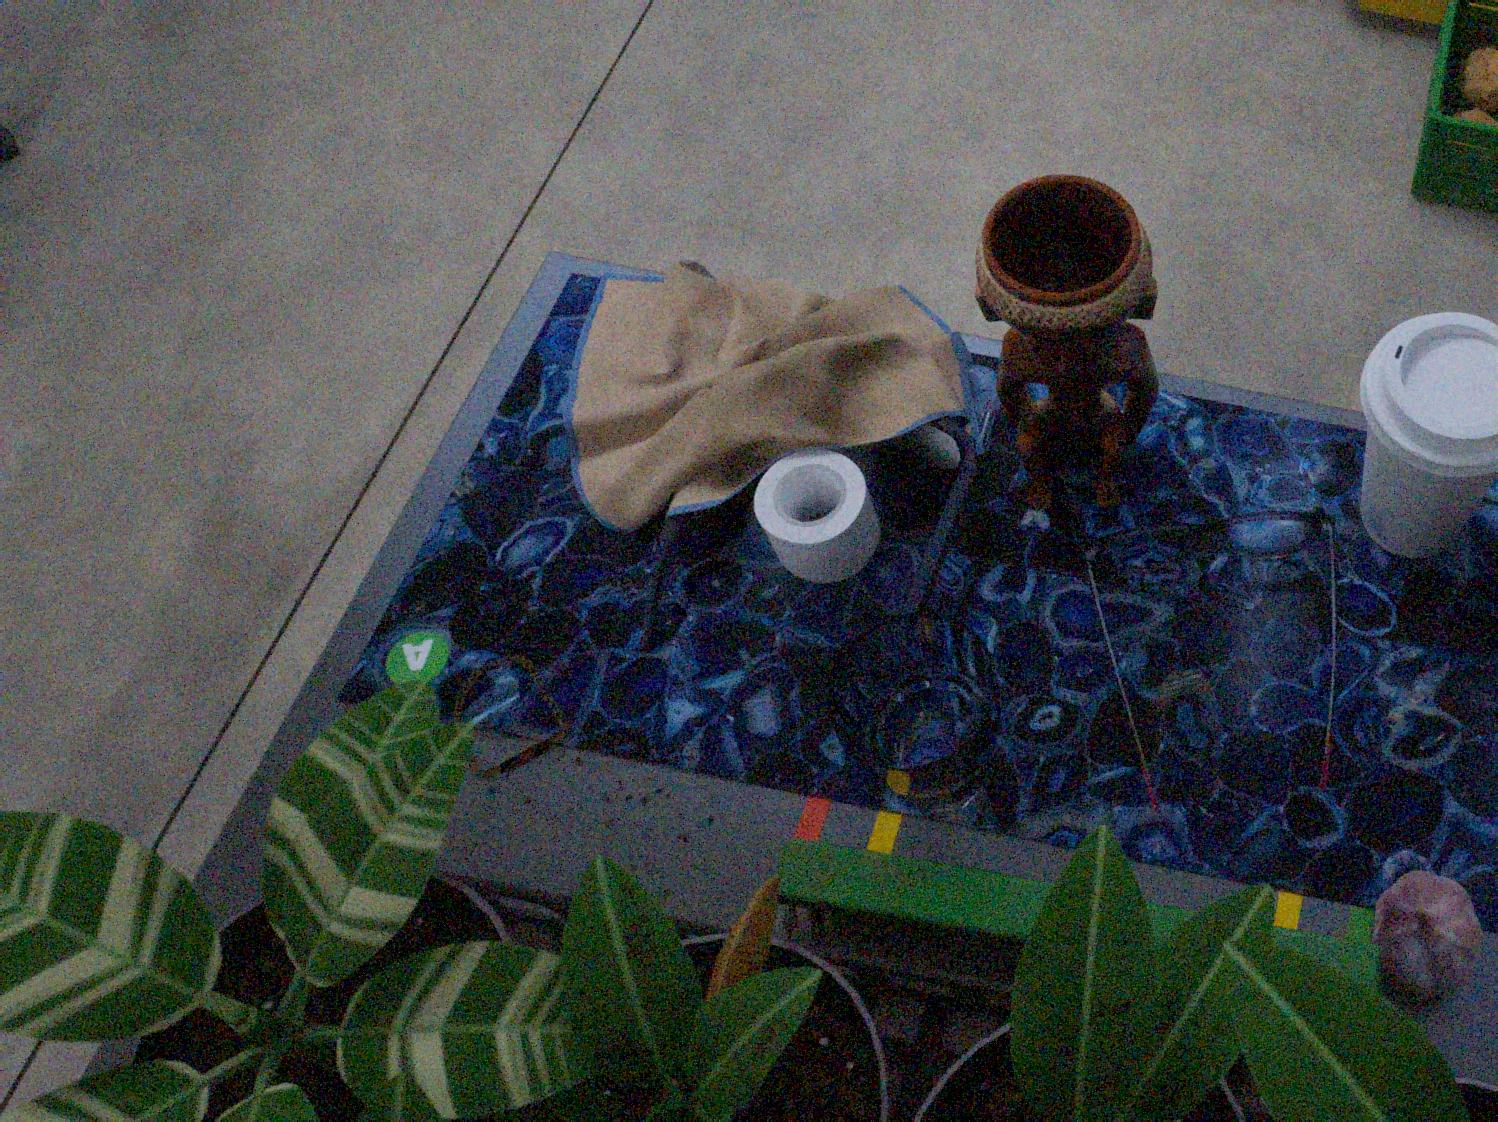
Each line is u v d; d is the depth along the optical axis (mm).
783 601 783
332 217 1879
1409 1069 461
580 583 777
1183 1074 530
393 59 2020
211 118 1939
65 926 504
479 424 821
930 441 814
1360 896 733
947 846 728
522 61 2040
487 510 793
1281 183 2061
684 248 1907
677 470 768
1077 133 2071
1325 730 776
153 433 1703
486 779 723
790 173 1986
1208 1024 536
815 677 764
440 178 1926
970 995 653
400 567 774
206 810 1498
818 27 2126
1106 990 513
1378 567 828
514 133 1975
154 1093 500
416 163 1935
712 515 805
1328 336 1935
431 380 1782
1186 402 871
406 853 503
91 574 1611
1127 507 832
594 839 713
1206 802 750
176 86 1961
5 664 1553
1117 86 2124
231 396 1737
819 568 775
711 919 700
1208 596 809
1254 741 769
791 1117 562
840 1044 580
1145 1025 512
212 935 516
